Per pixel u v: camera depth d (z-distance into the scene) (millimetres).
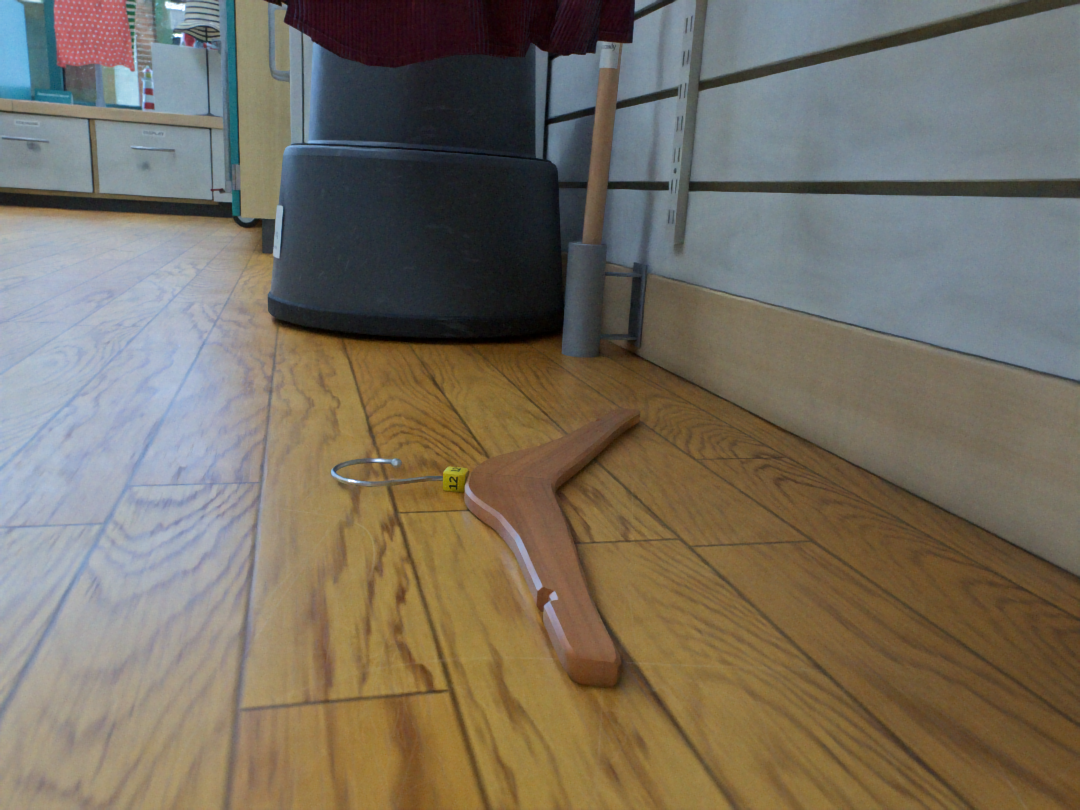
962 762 317
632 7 811
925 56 608
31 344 950
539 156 1498
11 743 298
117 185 3894
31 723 309
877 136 656
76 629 372
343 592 417
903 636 407
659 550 489
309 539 477
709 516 547
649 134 1071
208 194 3989
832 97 710
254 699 329
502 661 364
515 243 1119
